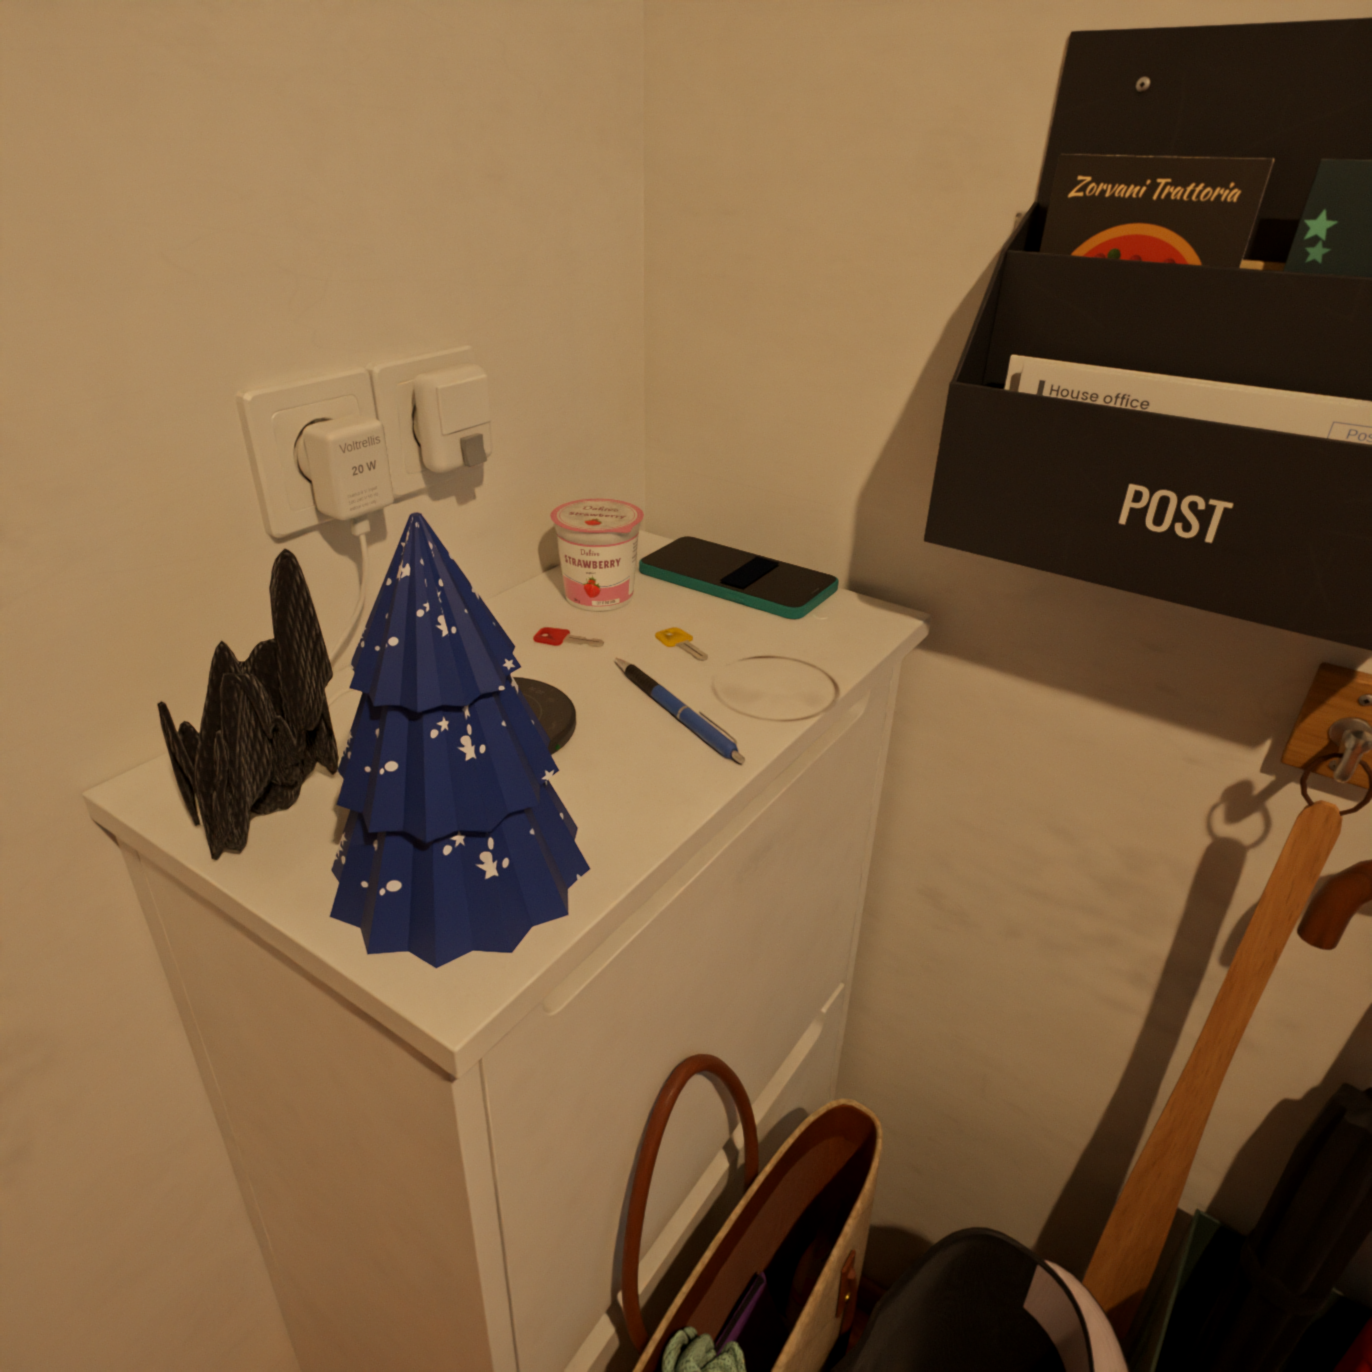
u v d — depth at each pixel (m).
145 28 0.441
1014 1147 0.935
